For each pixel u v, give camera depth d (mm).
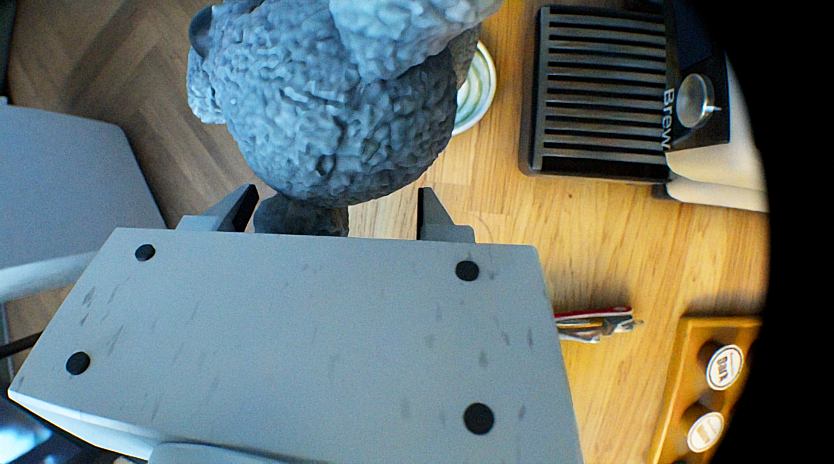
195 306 96
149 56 1415
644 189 308
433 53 98
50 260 964
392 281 96
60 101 1555
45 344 91
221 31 125
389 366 80
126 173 1390
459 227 121
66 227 1052
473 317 87
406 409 74
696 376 308
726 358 273
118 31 1437
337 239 108
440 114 121
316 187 122
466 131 339
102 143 1331
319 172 117
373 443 70
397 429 71
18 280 971
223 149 1388
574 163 310
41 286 1173
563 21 262
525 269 95
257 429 74
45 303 1734
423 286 94
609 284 325
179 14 1362
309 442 71
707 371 279
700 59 104
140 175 1461
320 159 114
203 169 1419
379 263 101
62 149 1146
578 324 310
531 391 73
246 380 81
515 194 336
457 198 348
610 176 273
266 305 95
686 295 309
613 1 292
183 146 1427
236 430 74
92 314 97
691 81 107
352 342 85
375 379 79
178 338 90
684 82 111
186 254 110
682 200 266
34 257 920
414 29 86
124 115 1477
